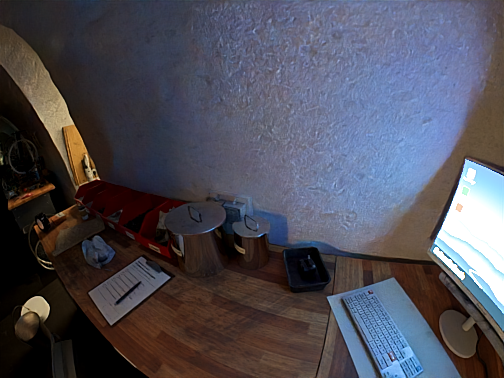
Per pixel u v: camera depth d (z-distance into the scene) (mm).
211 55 503
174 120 729
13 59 782
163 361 353
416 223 574
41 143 2171
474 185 304
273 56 452
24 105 1432
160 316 498
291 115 548
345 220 701
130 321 459
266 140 638
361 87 418
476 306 207
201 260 639
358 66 384
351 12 303
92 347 806
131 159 1064
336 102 471
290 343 416
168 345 405
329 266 686
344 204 672
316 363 345
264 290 611
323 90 464
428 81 323
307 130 559
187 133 765
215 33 447
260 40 433
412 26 254
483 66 196
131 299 541
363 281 585
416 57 298
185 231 603
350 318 456
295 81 477
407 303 440
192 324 482
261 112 579
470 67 225
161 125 777
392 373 244
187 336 441
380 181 563
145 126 826
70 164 1958
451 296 382
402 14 247
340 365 324
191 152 818
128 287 590
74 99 938
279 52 440
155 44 519
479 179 287
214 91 588
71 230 904
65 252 716
